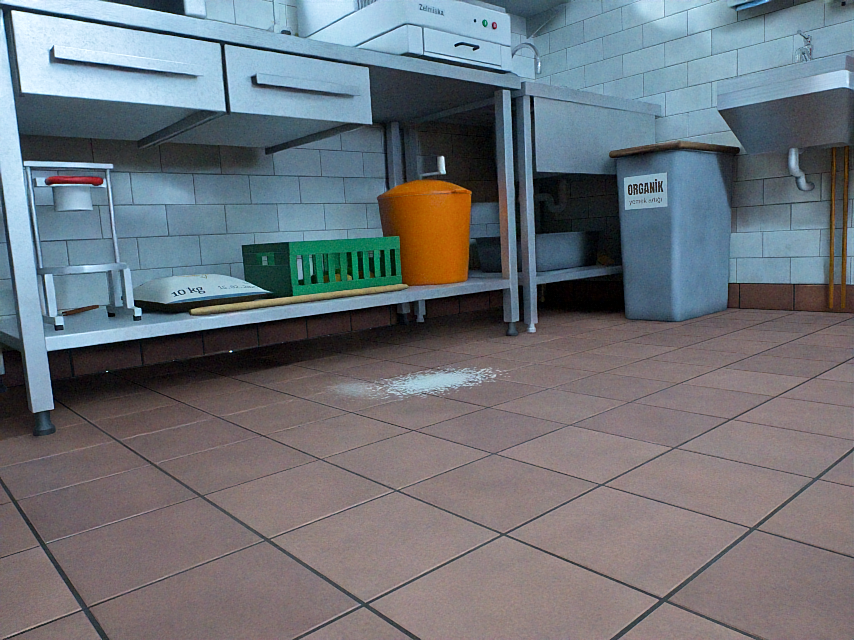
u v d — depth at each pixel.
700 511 0.803
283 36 1.597
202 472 1.047
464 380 1.603
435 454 1.070
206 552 0.768
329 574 0.700
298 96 1.646
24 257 1.282
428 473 0.985
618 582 0.654
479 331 2.422
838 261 2.360
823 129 2.153
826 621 0.570
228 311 1.626
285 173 2.387
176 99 1.447
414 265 2.171
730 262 2.654
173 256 2.135
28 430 1.369
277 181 2.368
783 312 2.468
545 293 3.344
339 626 0.604
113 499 0.952
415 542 0.763
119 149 2.008
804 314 2.387
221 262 2.245
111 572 0.732
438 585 0.666
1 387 1.785
